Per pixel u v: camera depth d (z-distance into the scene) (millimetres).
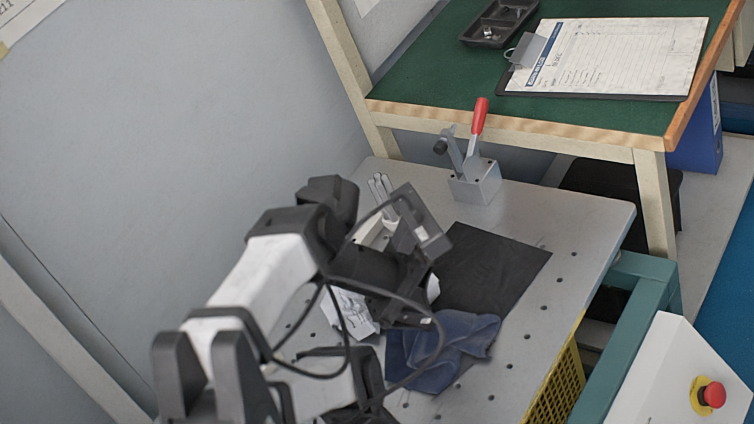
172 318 1290
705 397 1100
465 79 1388
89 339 1168
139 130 1175
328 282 939
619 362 1106
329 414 964
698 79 1187
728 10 1284
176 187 1250
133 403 1219
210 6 1233
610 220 1143
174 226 1261
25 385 1092
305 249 831
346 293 1197
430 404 1026
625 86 1224
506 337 1061
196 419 695
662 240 1283
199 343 712
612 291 1633
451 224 1249
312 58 1435
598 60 1295
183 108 1232
